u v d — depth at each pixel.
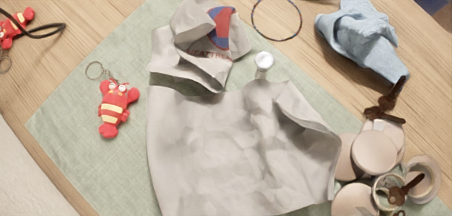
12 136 0.394
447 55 0.439
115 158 0.400
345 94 0.422
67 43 0.436
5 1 0.455
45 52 0.433
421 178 0.353
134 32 0.438
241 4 0.450
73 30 0.441
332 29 0.396
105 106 0.391
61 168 0.395
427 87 0.426
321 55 0.434
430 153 0.404
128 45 0.434
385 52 0.397
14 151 0.361
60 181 0.392
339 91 0.423
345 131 0.410
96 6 0.449
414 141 0.408
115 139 0.405
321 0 0.454
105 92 0.408
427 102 0.421
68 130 0.407
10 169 0.312
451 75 0.431
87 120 0.410
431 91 0.425
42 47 0.435
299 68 0.428
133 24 0.441
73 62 0.429
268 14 0.447
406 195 0.353
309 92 0.421
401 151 0.392
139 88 0.420
